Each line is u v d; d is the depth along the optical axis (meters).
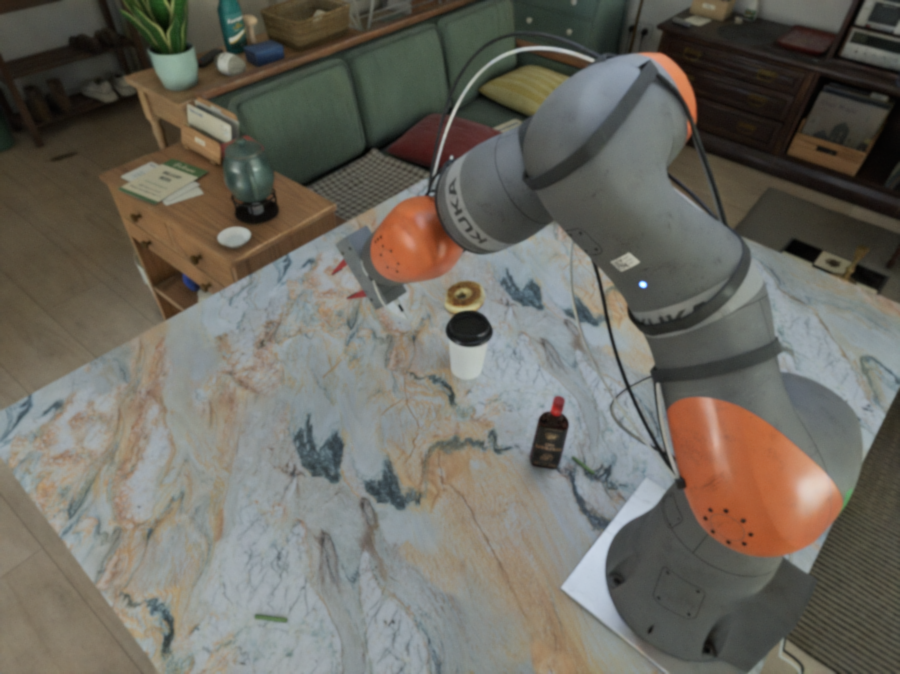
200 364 1.291
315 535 1.029
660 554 0.855
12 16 3.275
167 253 1.832
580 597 0.961
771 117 3.257
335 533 1.033
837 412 0.667
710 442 0.642
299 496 1.080
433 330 1.383
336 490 1.090
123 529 1.027
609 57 0.646
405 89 2.597
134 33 3.476
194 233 1.626
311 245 1.591
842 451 0.644
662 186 0.584
